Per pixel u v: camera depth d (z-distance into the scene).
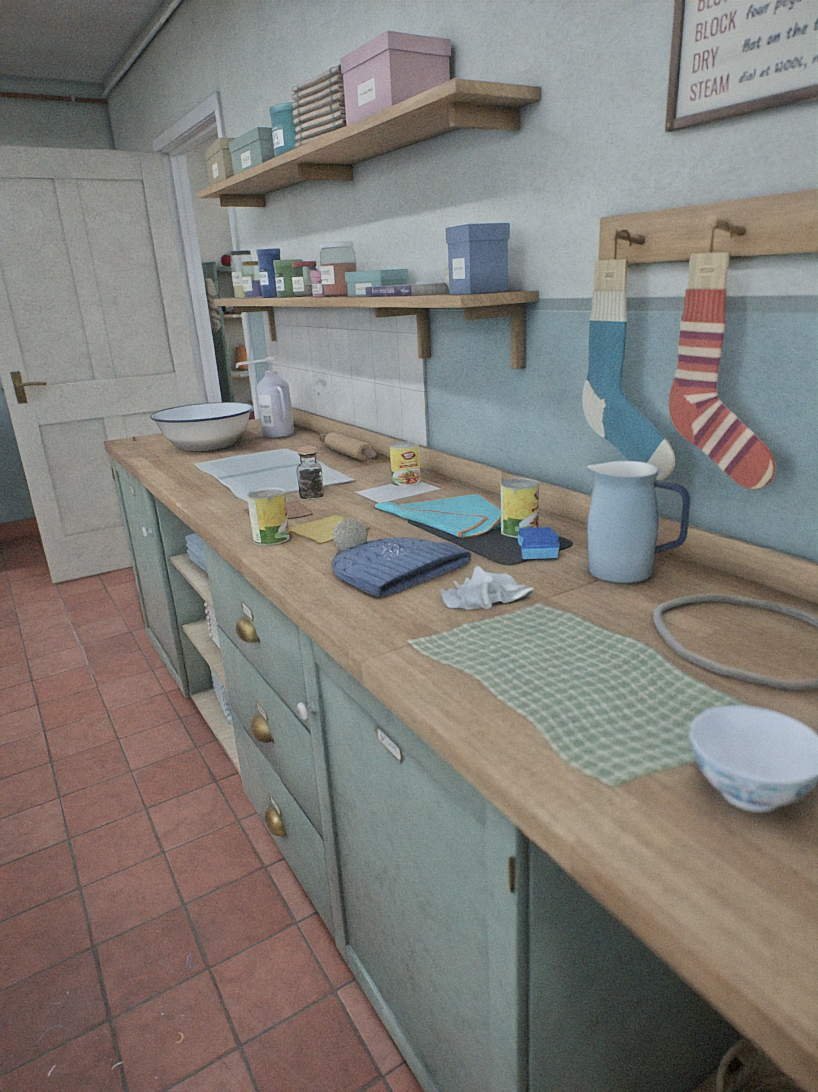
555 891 0.834
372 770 1.114
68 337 3.473
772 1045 0.511
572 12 1.265
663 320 1.246
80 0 2.910
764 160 1.040
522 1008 0.869
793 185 1.013
